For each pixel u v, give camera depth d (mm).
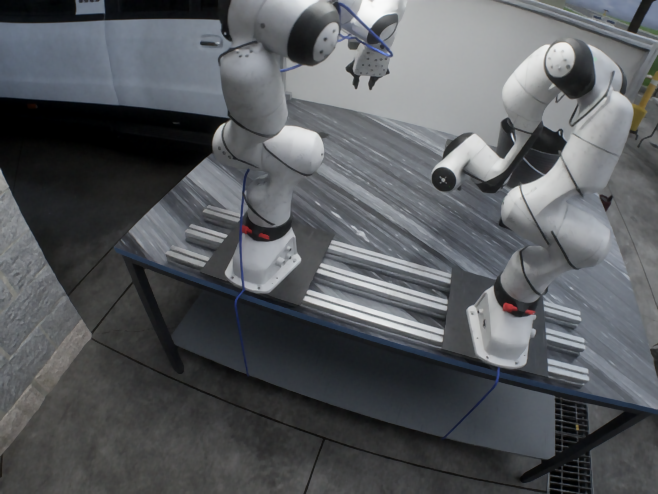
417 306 1015
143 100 2495
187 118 2542
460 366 931
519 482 1408
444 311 984
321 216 1280
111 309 1893
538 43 1413
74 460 1298
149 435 1448
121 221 2401
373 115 1912
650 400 831
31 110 2815
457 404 1454
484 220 1349
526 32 1402
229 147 779
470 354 880
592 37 1300
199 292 2045
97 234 2291
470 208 1394
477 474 1441
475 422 1397
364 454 1496
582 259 686
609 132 570
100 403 1511
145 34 2133
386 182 1464
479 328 926
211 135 2587
